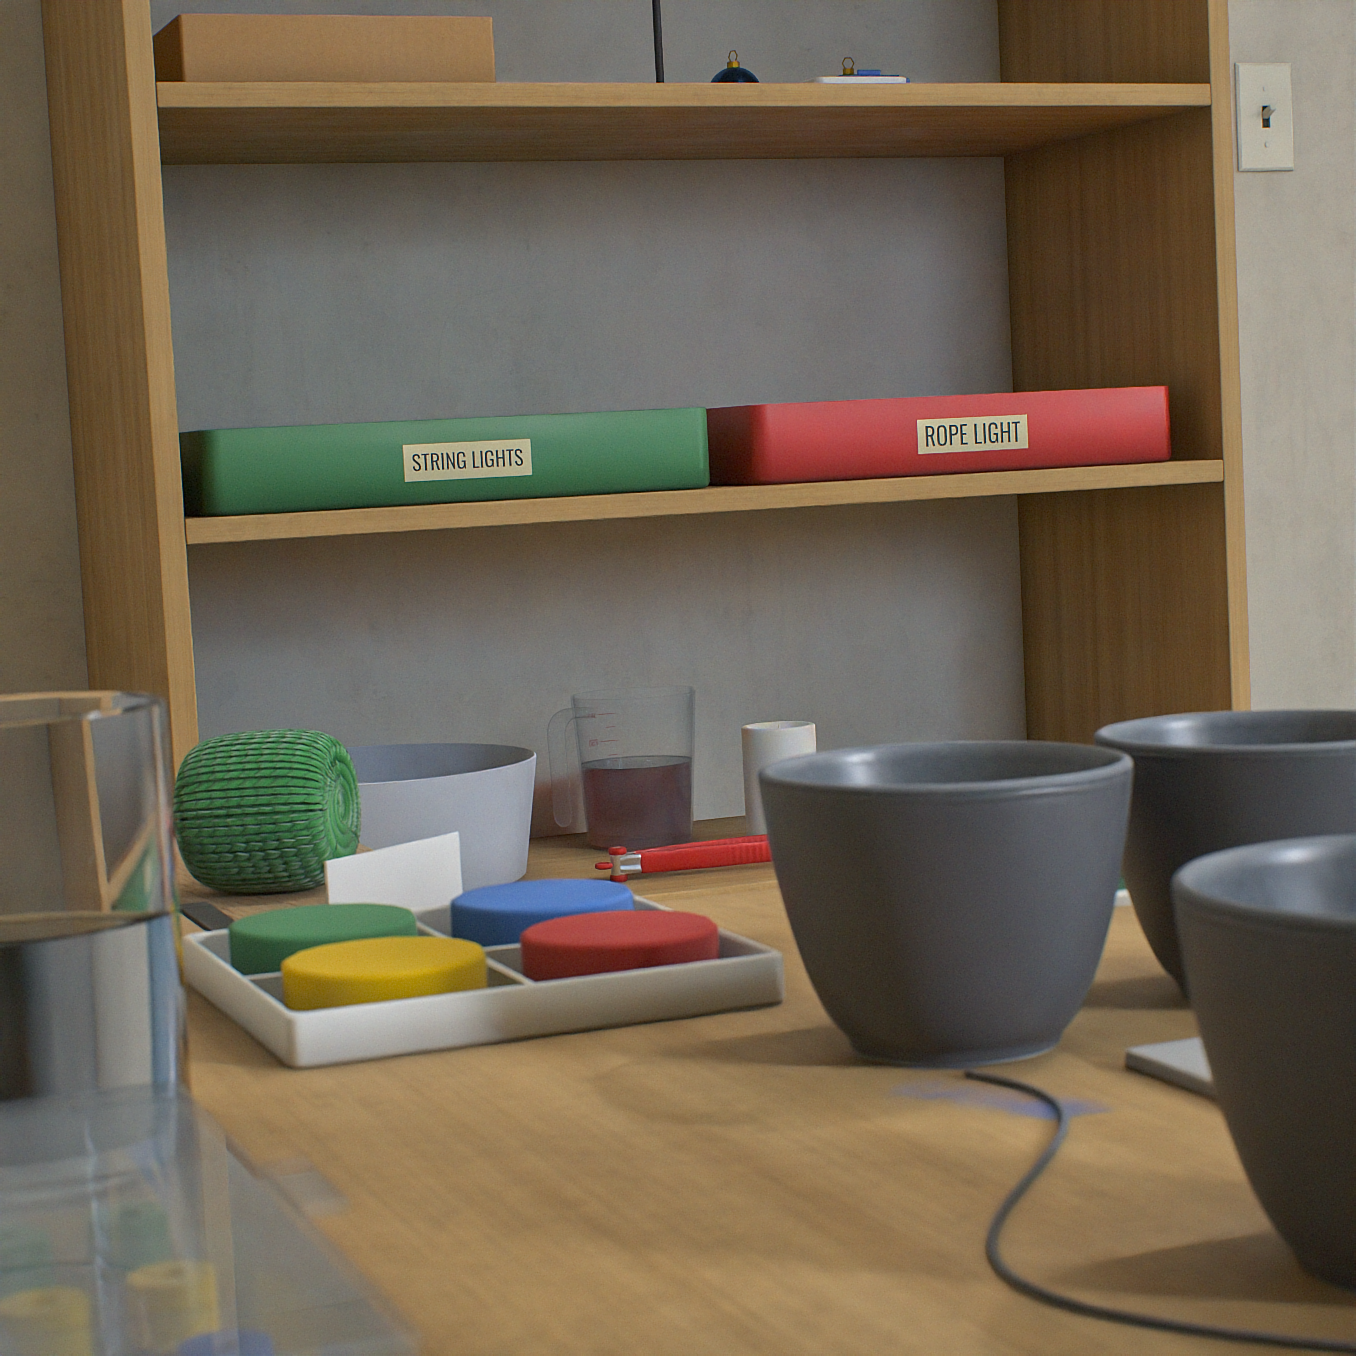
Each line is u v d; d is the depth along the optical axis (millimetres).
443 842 1170
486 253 2621
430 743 2545
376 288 2583
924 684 2824
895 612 2807
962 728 2844
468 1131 600
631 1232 517
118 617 2321
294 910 788
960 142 2655
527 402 2645
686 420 2309
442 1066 665
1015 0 2768
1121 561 2661
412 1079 653
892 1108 601
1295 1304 455
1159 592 2600
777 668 2761
